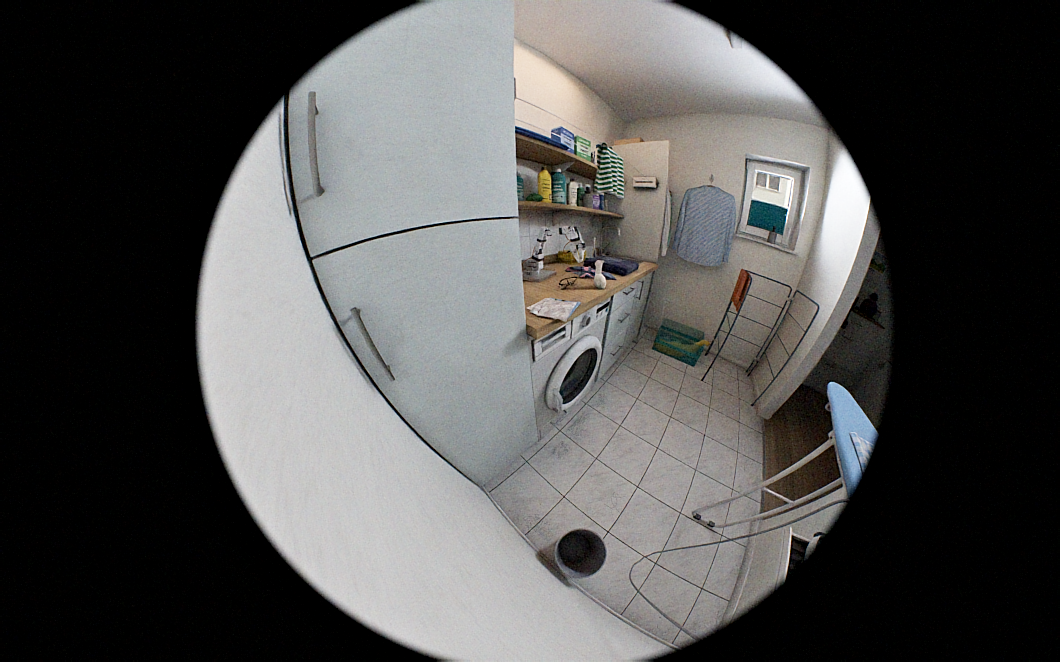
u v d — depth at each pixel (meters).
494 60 0.157
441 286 0.329
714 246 1.232
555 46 0.419
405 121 0.150
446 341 0.378
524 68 0.503
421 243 0.270
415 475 0.224
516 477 0.851
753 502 0.451
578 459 0.940
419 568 0.070
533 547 0.505
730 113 0.580
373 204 0.185
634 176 1.209
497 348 0.500
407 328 0.304
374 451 0.157
